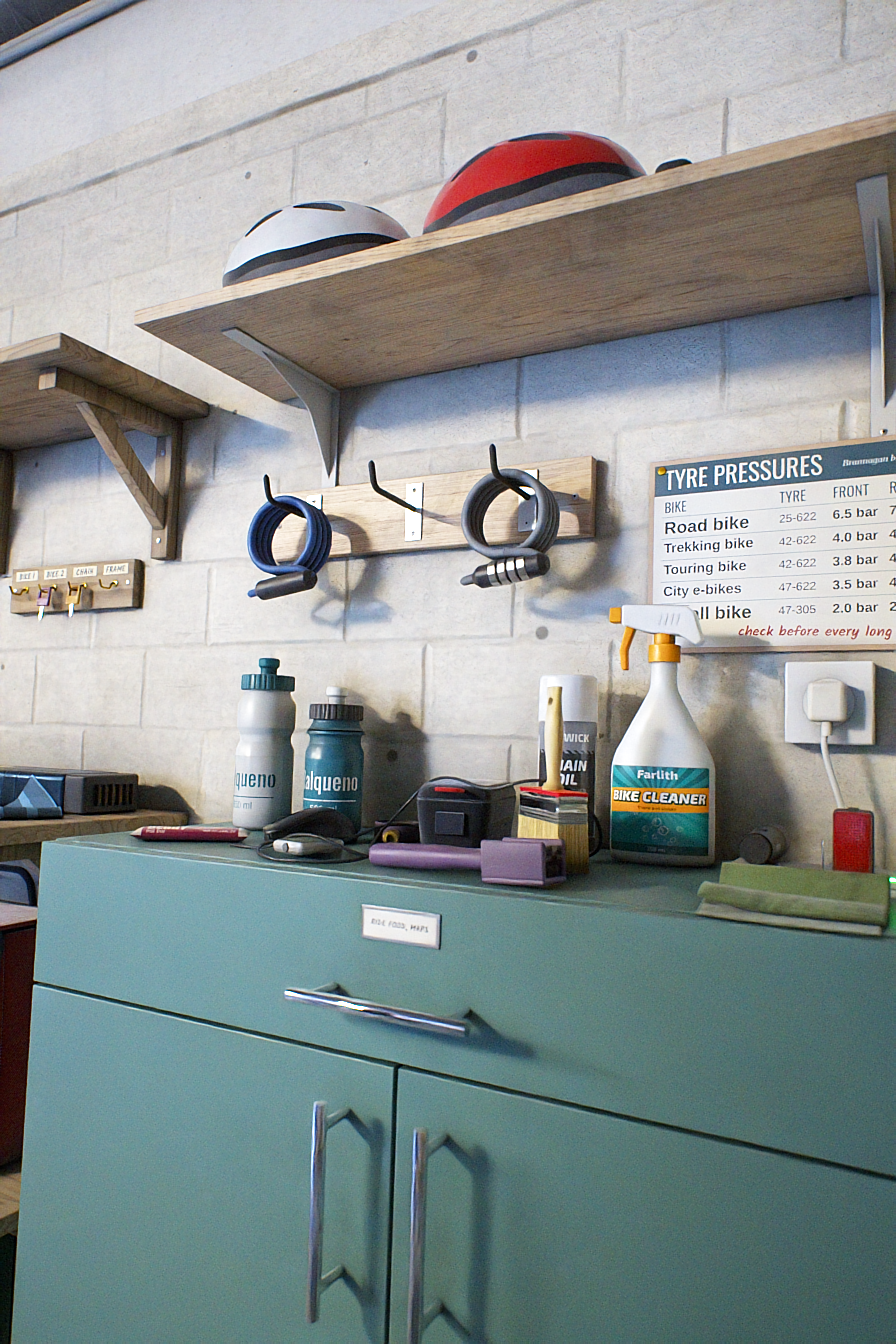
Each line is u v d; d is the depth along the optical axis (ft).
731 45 3.447
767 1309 1.992
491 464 3.333
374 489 3.598
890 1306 1.885
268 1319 2.595
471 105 3.969
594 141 2.932
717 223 2.748
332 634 4.103
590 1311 2.172
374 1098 2.488
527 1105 2.283
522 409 3.743
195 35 4.805
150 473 4.717
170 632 4.567
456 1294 2.334
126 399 4.305
